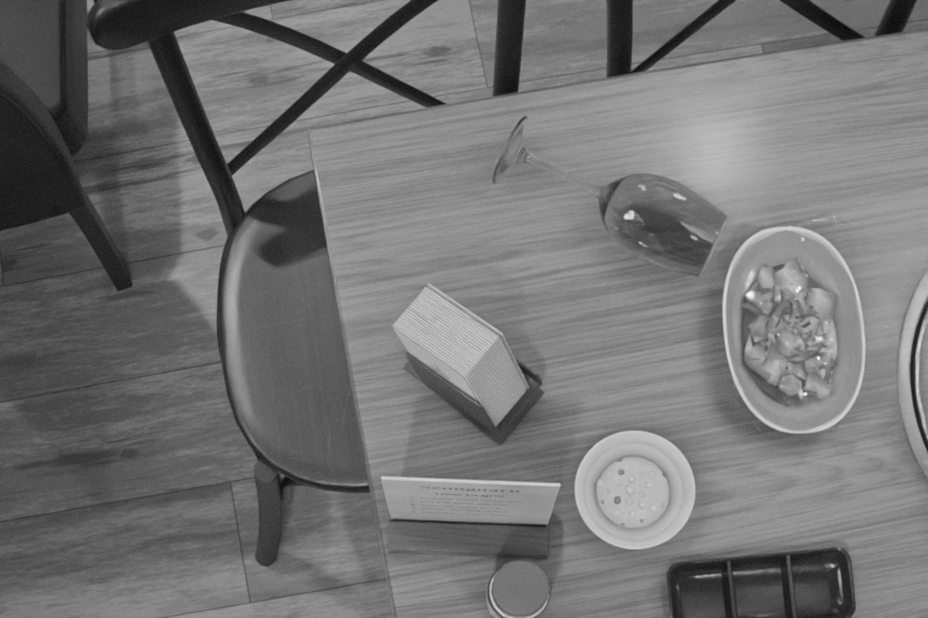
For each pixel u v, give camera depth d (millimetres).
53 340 2305
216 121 2393
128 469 2258
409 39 2429
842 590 1480
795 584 1484
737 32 2437
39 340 2305
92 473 2256
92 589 2215
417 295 1559
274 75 2413
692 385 1538
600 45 2429
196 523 2240
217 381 2292
